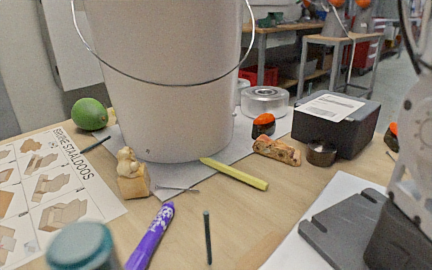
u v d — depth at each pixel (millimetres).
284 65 3183
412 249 171
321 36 2373
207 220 225
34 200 346
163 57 324
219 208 327
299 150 413
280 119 563
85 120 512
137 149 422
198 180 376
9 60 1571
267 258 257
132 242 282
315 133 444
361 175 377
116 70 326
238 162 421
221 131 428
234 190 358
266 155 433
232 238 284
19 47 1587
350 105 430
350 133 395
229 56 373
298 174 386
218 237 286
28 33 1596
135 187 339
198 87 358
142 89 350
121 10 296
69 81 1654
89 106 516
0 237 282
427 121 154
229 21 345
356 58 4066
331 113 401
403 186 186
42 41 1673
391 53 6187
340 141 413
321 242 243
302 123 457
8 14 1472
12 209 328
